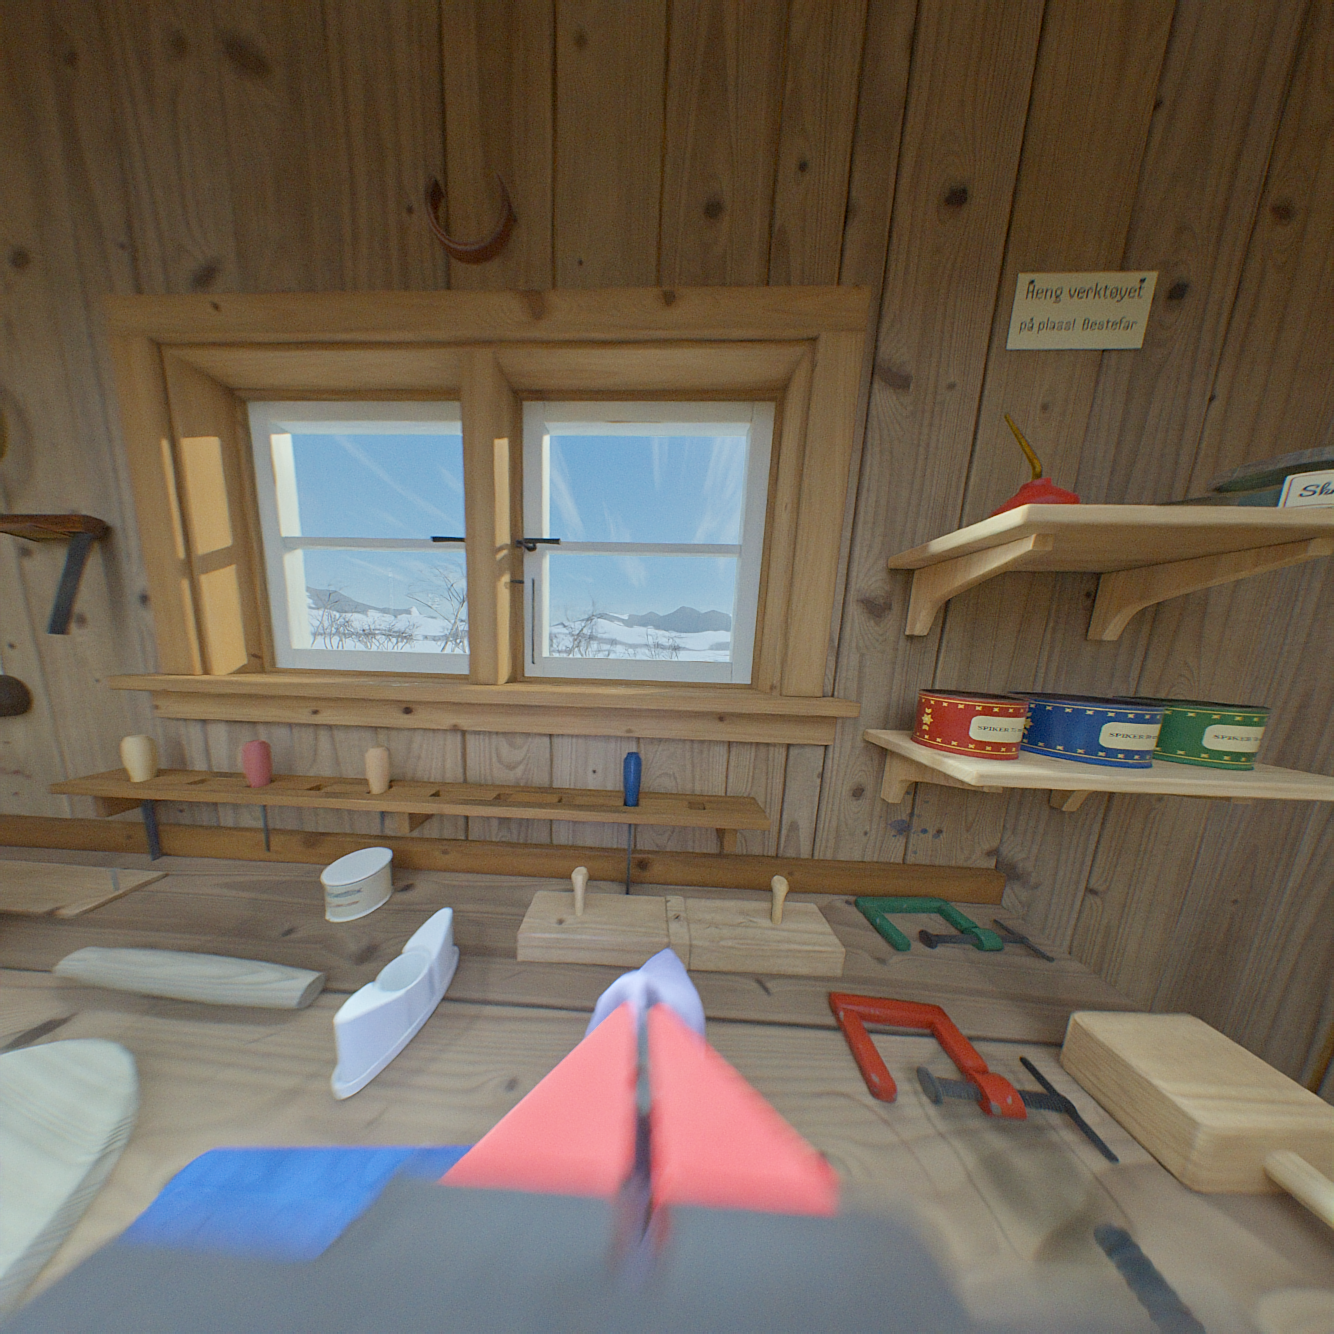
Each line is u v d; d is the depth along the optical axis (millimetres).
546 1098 50
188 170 428
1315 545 301
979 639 462
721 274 417
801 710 437
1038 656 467
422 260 429
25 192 440
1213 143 379
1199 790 311
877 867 497
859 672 477
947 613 462
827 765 498
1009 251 401
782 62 386
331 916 431
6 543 506
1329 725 458
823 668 462
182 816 558
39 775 560
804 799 506
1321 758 464
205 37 407
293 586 591
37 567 511
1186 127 378
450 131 410
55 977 350
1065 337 407
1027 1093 269
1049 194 390
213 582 514
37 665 532
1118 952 517
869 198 399
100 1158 216
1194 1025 284
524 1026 318
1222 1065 256
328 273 436
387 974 321
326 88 409
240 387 518
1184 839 488
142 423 457
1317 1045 525
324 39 403
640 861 510
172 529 476
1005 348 413
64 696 539
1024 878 509
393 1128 249
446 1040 305
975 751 359
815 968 374
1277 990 515
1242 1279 198
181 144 424
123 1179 222
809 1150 244
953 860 508
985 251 401
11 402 478
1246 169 381
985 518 441
